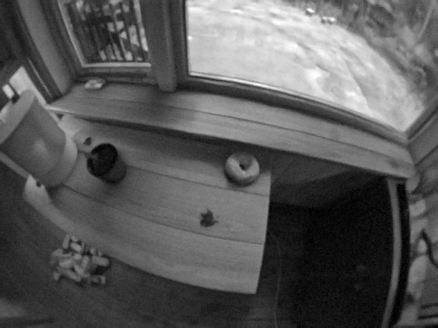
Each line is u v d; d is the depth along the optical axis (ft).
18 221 2.721
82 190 1.320
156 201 1.320
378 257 1.036
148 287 2.528
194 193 1.366
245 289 0.970
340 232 1.947
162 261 1.075
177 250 1.126
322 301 1.584
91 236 1.116
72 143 1.456
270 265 2.804
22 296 1.514
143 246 1.124
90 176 1.399
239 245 1.153
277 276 2.670
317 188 2.413
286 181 2.403
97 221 1.191
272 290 2.515
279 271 2.714
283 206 3.304
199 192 1.372
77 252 2.590
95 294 2.259
